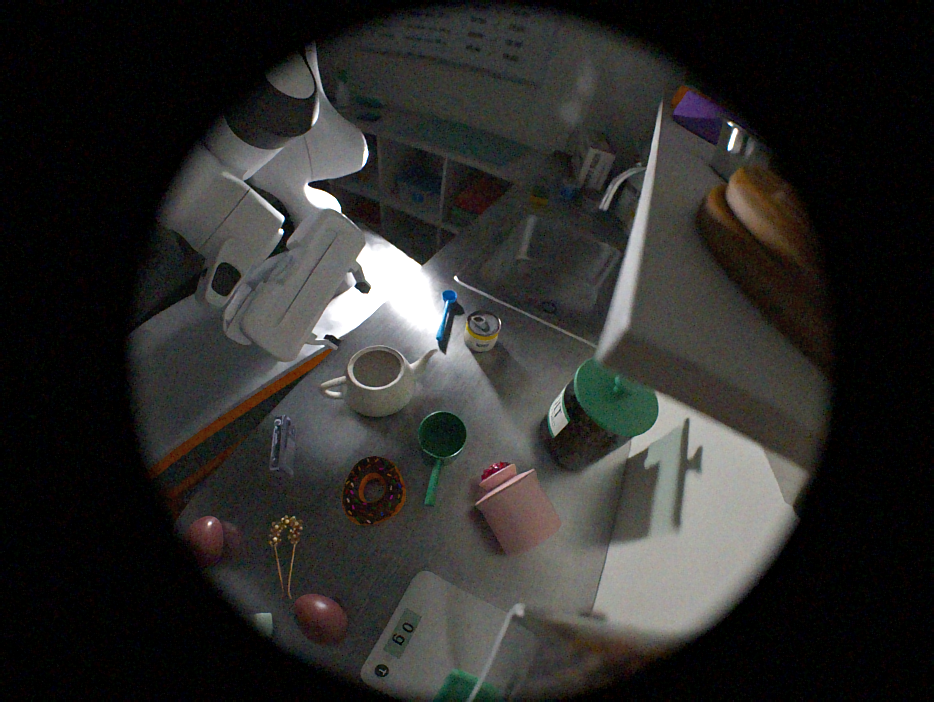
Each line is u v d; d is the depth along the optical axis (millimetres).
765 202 117
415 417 566
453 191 1671
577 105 1418
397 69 1619
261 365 645
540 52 1300
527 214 1089
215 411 565
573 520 504
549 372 683
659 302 112
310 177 576
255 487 445
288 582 379
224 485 435
